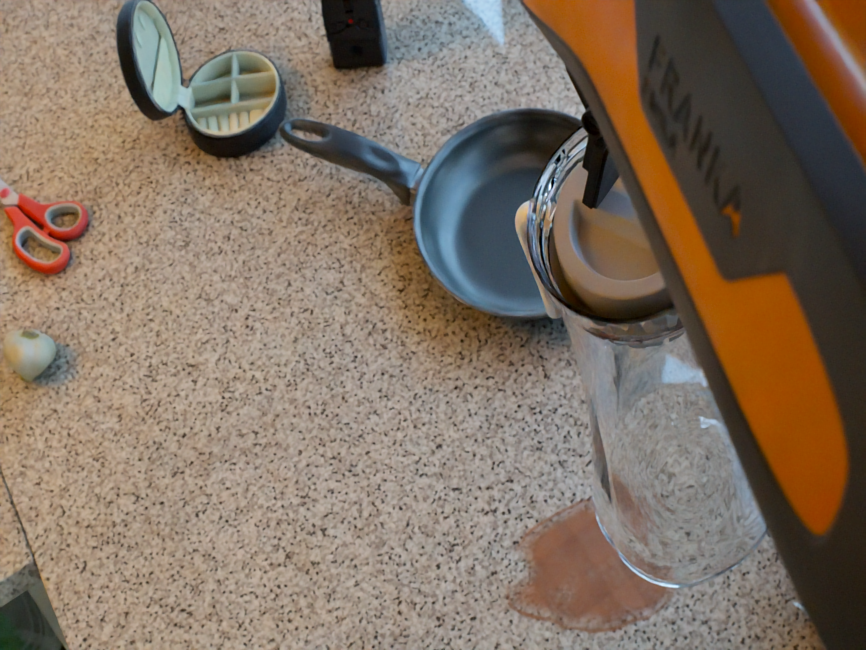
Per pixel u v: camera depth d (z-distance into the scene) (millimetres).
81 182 1348
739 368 229
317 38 1376
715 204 229
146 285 1257
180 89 1335
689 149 238
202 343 1206
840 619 201
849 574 195
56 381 1223
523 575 1016
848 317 190
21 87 1447
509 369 1115
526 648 984
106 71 1426
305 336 1183
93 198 1332
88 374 1218
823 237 197
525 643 987
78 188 1344
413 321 1164
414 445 1099
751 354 222
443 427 1102
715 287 234
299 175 1283
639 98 258
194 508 1118
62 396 1212
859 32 300
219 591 1072
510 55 1301
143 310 1242
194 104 1352
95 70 1432
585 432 1067
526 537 1031
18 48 1483
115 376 1210
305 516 1089
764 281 215
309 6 1405
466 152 1217
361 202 1247
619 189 625
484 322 1146
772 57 218
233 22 1419
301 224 1250
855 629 196
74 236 1303
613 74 272
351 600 1040
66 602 1099
